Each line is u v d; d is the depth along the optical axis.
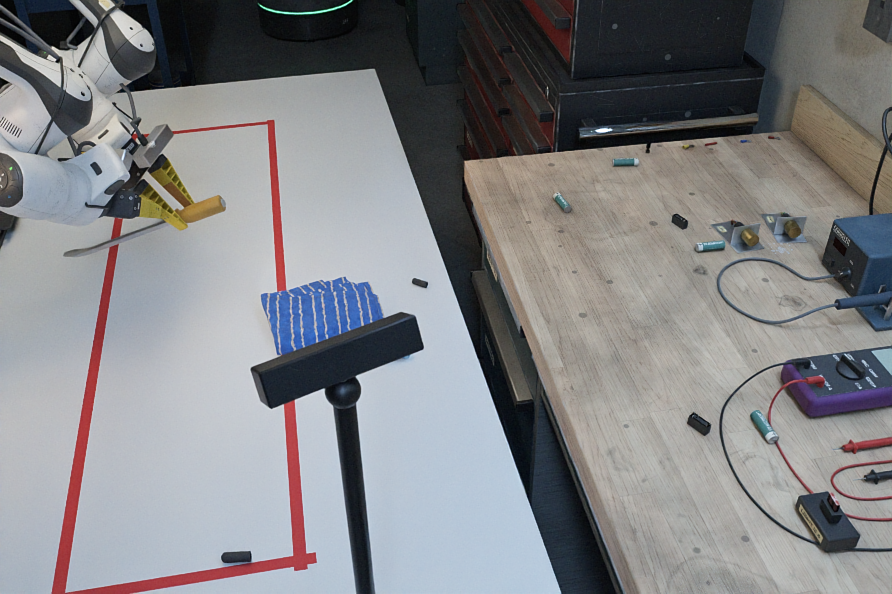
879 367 1.158
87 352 1.471
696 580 0.944
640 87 1.768
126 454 1.286
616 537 0.993
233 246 1.721
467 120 2.642
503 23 2.146
